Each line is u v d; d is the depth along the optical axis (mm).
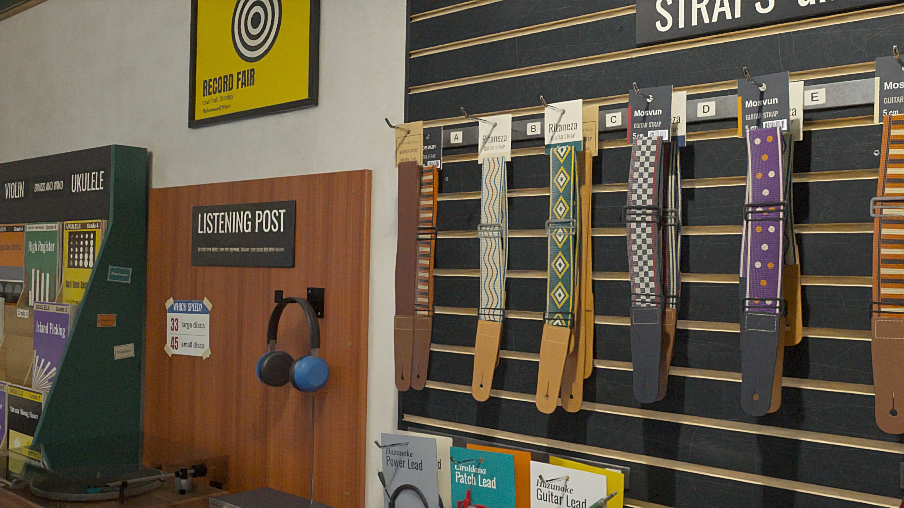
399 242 1702
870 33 1237
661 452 1435
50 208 2742
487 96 1703
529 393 1616
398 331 1694
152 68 2586
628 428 1477
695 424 1397
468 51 1739
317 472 2004
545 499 1484
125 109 2687
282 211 2105
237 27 2289
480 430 1709
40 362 2536
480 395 1580
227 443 2242
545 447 1588
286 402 2087
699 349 1396
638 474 1462
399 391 1837
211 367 2300
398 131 1721
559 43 1593
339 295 1971
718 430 1371
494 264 1575
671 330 1342
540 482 1491
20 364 2703
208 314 2315
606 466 1497
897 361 1090
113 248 2474
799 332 1252
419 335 1731
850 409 1241
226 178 2315
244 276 2214
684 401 1410
